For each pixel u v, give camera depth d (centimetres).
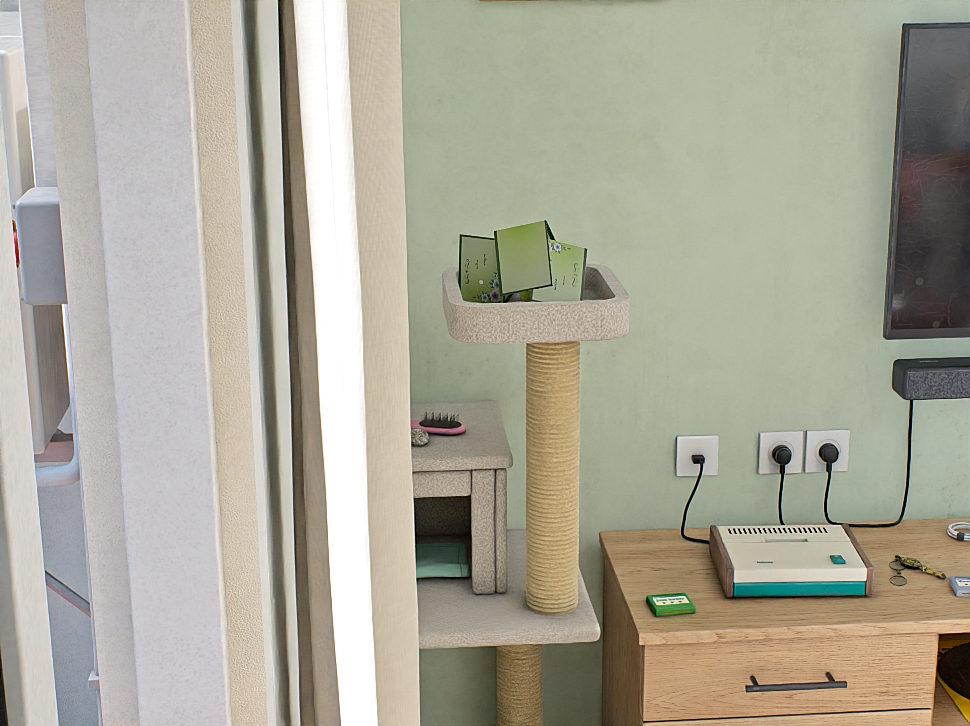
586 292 267.5
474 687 315.5
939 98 282.1
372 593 189.2
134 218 167.6
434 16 279.0
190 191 167.2
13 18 247.5
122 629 185.6
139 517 176.7
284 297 246.3
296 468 203.6
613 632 297.0
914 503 312.0
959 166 285.8
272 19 236.2
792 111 288.7
